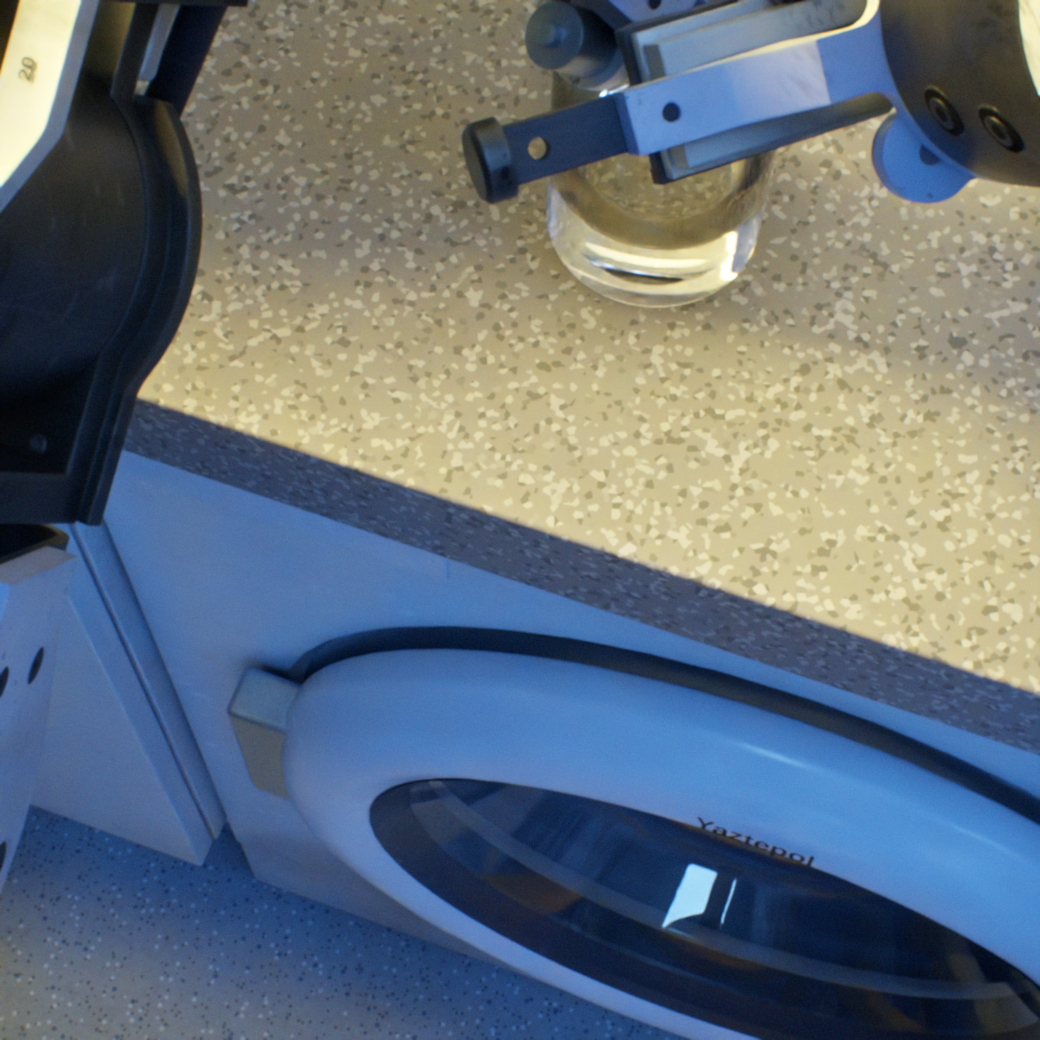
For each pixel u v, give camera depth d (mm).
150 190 289
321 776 881
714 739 731
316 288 537
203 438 530
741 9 313
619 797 756
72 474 296
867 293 541
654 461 516
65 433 295
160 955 1352
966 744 716
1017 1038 940
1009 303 541
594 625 738
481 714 772
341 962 1354
